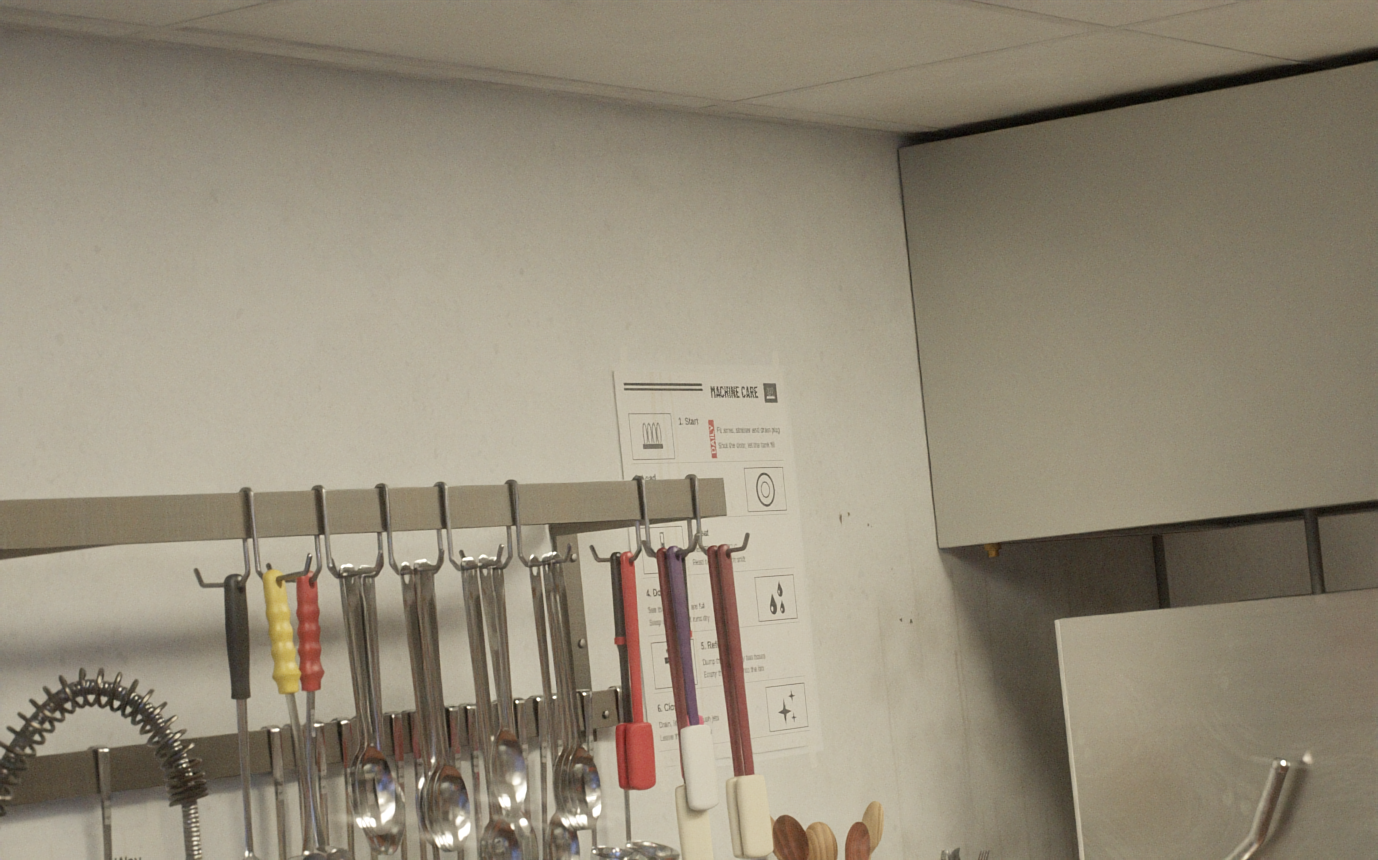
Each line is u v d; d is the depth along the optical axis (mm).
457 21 4408
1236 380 5483
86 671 4134
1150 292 5559
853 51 4919
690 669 4554
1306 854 5361
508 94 4938
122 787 4110
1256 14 4948
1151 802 5496
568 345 4989
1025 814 5909
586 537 4974
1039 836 5939
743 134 5425
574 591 4923
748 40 4748
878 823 5246
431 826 4111
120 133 4282
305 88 4577
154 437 4272
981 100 5509
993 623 5892
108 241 4244
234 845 4309
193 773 3746
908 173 5788
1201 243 5512
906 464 5717
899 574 5661
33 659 4067
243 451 4400
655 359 5163
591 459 5004
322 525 4063
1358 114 5374
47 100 4186
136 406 4252
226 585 3963
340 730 4437
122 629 4191
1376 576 7192
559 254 4995
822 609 5461
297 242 4530
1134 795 5511
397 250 4696
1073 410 5632
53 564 4109
